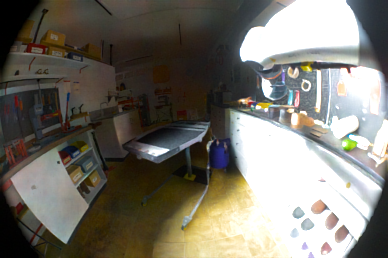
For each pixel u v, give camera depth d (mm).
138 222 763
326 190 248
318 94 498
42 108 404
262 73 183
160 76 4333
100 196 987
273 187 652
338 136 271
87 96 1442
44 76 410
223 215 832
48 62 456
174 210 931
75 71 1056
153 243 579
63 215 355
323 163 277
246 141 1109
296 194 439
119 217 774
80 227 489
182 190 1201
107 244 456
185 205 990
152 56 3530
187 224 777
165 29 1927
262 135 819
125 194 1097
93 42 1483
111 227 639
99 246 403
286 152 551
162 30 1949
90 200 779
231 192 1095
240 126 1230
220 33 2236
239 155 1303
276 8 479
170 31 2050
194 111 4563
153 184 1304
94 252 324
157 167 1677
